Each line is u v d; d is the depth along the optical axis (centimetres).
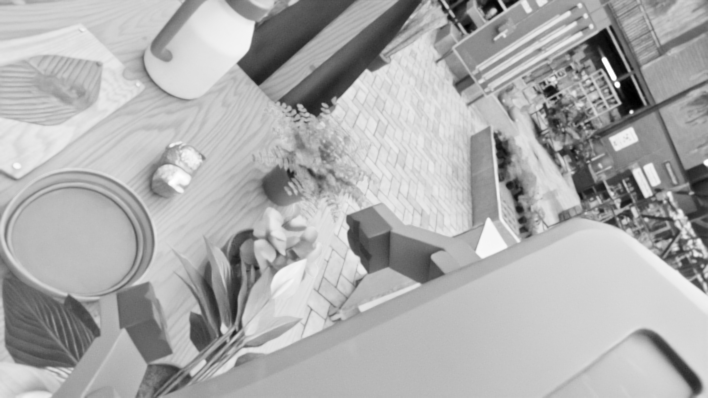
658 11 711.9
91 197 55.8
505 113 694.7
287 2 289.6
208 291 46.5
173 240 63.5
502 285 10.6
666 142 1356.7
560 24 551.6
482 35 580.3
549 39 563.3
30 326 33.4
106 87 64.3
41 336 33.2
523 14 553.4
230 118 85.2
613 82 1286.8
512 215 465.0
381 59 384.6
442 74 611.5
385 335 9.4
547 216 748.1
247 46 72.8
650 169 1425.3
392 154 357.6
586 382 8.7
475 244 182.1
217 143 79.4
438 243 13.0
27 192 48.2
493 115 701.5
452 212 405.6
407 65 499.9
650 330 9.4
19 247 46.6
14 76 53.9
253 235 66.2
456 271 11.1
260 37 99.6
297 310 76.5
